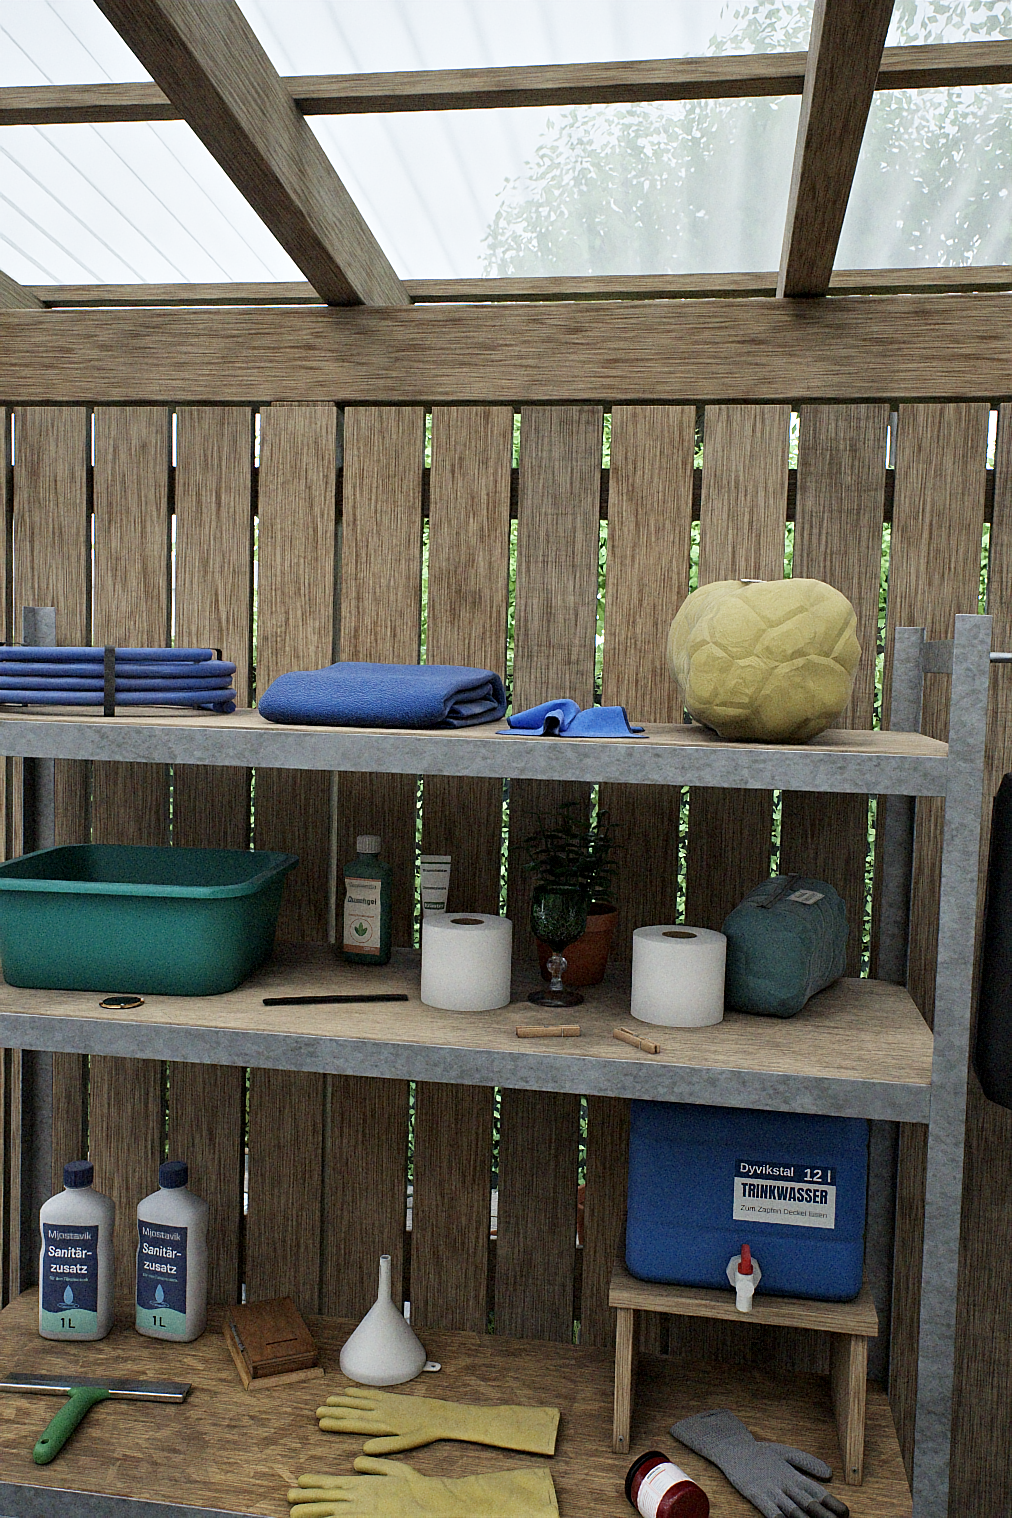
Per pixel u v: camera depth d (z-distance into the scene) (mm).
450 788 1941
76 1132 2079
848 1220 1602
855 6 1180
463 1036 1477
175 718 1588
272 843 1993
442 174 1895
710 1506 1559
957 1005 1354
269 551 1962
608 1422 1720
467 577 1915
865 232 1984
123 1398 1740
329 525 1944
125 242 2172
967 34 1521
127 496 1993
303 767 1457
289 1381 1791
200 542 1980
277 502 1955
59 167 1939
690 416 1847
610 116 1731
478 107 1613
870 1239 1832
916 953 1845
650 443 1859
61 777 2043
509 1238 1973
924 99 1630
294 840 1987
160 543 1989
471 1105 1968
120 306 2350
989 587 1797
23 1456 1620
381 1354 1800
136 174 1893
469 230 2087
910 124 1667
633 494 1868
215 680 1676
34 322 2019
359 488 1933
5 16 1526
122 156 1839
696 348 1858
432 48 1540
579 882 1742
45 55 1608
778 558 1840
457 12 1521
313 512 1947
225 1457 1626
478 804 1935
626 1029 1488
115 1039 1516
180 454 1975
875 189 1852
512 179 1924
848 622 1386
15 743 1512
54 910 1607
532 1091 1952
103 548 2005
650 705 1884
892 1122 1816
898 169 1786
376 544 1934
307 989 1664
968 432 1787
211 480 1970
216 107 1402
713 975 1547
